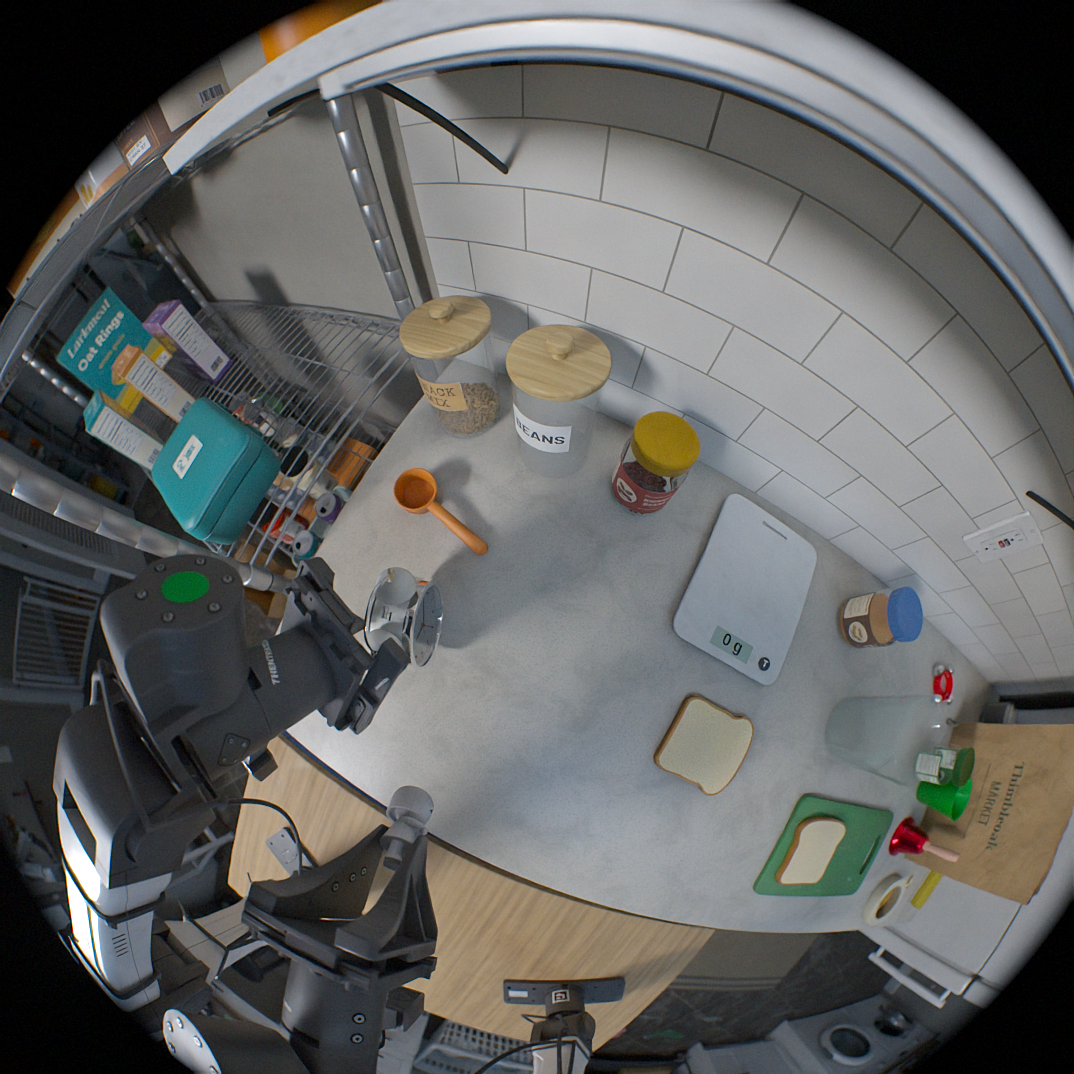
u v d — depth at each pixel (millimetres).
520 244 271
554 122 132
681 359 332
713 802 373
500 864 351
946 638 425
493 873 380
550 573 434
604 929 358
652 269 247
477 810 368
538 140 152
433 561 433
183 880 638
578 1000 286
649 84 80
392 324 443
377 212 233
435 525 444
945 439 198
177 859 73
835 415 277
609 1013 303
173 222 218
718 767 372
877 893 302
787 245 162
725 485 469
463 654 410
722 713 388
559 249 263
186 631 87
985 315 82
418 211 260
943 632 420
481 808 368
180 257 345
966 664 413
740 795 375
